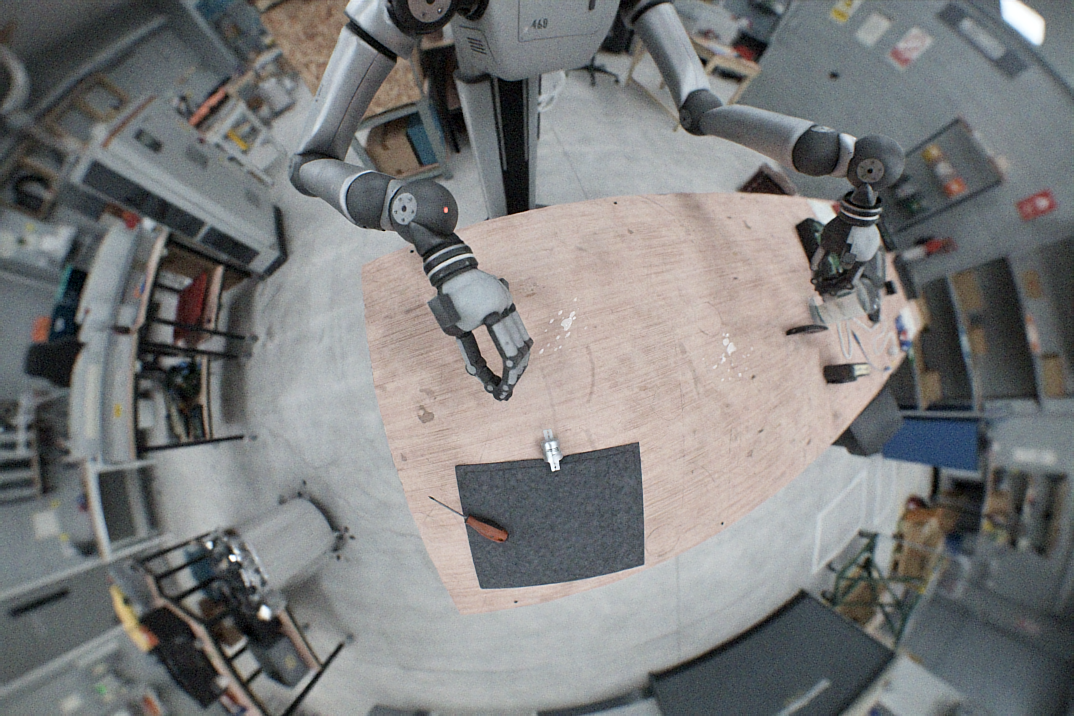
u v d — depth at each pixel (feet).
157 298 4.086
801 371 1.175
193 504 3.033
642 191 4.481
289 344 3.874
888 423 1.815
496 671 2.814
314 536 2.637
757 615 2.908
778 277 1.282
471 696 2.602
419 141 3.458
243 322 3.948
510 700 2.602
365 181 0.592
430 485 1.068
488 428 1.118
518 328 0.873
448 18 0.468
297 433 3.597
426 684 2.631
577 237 1.278
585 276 1.240
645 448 1.107
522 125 1.721
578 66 0.969
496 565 0.991
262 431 3.563
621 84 5.433
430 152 3.797
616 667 2.824
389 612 3.035
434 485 1.069
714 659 2.449
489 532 0.947
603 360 1.173
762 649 2.099
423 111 2.743
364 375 3.805
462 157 4.599
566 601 3.198
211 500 3.140
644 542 1.024
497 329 0.728
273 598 1.452
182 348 2.130
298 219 4.396
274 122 5.627
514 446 1.106
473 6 0.449
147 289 1.351
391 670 2.667
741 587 3.113
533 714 2.423
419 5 0.359
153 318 1.501
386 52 0.507
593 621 3.102
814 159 0.480
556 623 3.100
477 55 0.810
